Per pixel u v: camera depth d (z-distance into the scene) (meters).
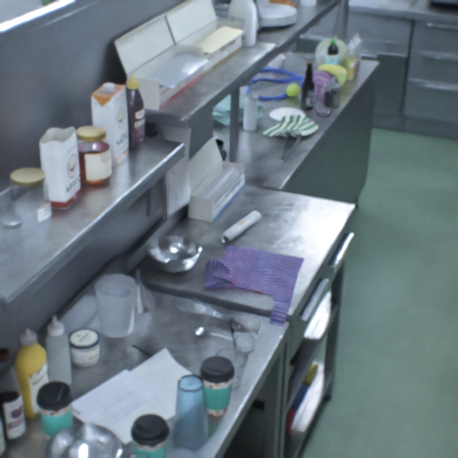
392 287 4.334
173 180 2.701
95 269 2.521
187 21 2.728
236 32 2.850
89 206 1.998
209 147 3.188
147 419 1.917
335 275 3.253
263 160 3.499
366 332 3.979
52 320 2.141
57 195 1.959
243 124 3.856
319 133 3.774
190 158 3.048
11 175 1.836
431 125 6.167
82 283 2.459
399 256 4.617
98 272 2.543
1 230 1.887
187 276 2.680
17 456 1.992
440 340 3.932
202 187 3.111
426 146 6.005
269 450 2.684
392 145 6.011
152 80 2.344
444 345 3.897
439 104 6.017
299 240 2.900
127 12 2.405
